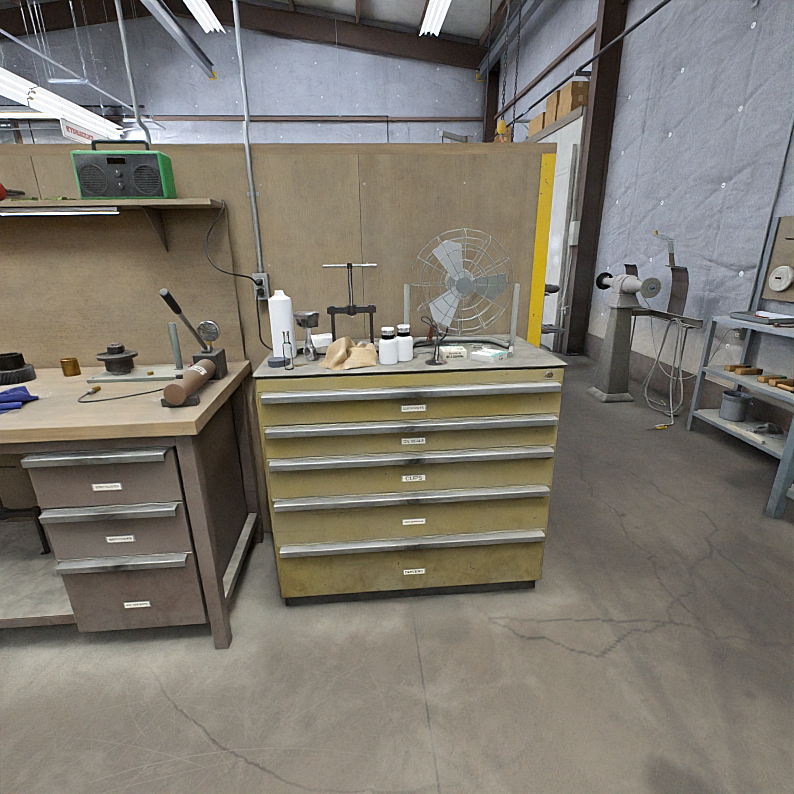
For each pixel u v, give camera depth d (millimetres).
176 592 1540
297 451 1547
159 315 1875
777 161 2979
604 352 4040
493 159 1804
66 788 1214
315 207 1809
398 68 8458
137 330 1887
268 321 1940
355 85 8482
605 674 1505
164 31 7984
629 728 1338
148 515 1399
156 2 5845
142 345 1909
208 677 1520
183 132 8505
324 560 1700
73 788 1214
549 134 5766
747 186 3216
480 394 1495
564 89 5422
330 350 1568
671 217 4011
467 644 1627
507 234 1902
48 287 1806
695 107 3673
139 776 1239
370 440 1555
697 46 3626
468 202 1849
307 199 1798
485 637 1654
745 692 1438
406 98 8610
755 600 1800
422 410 1532
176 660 1584
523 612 1762
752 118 3156
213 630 1592
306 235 1841
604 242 5103
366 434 1546
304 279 1896
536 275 1967
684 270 3436
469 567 1764
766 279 3046
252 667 1553
